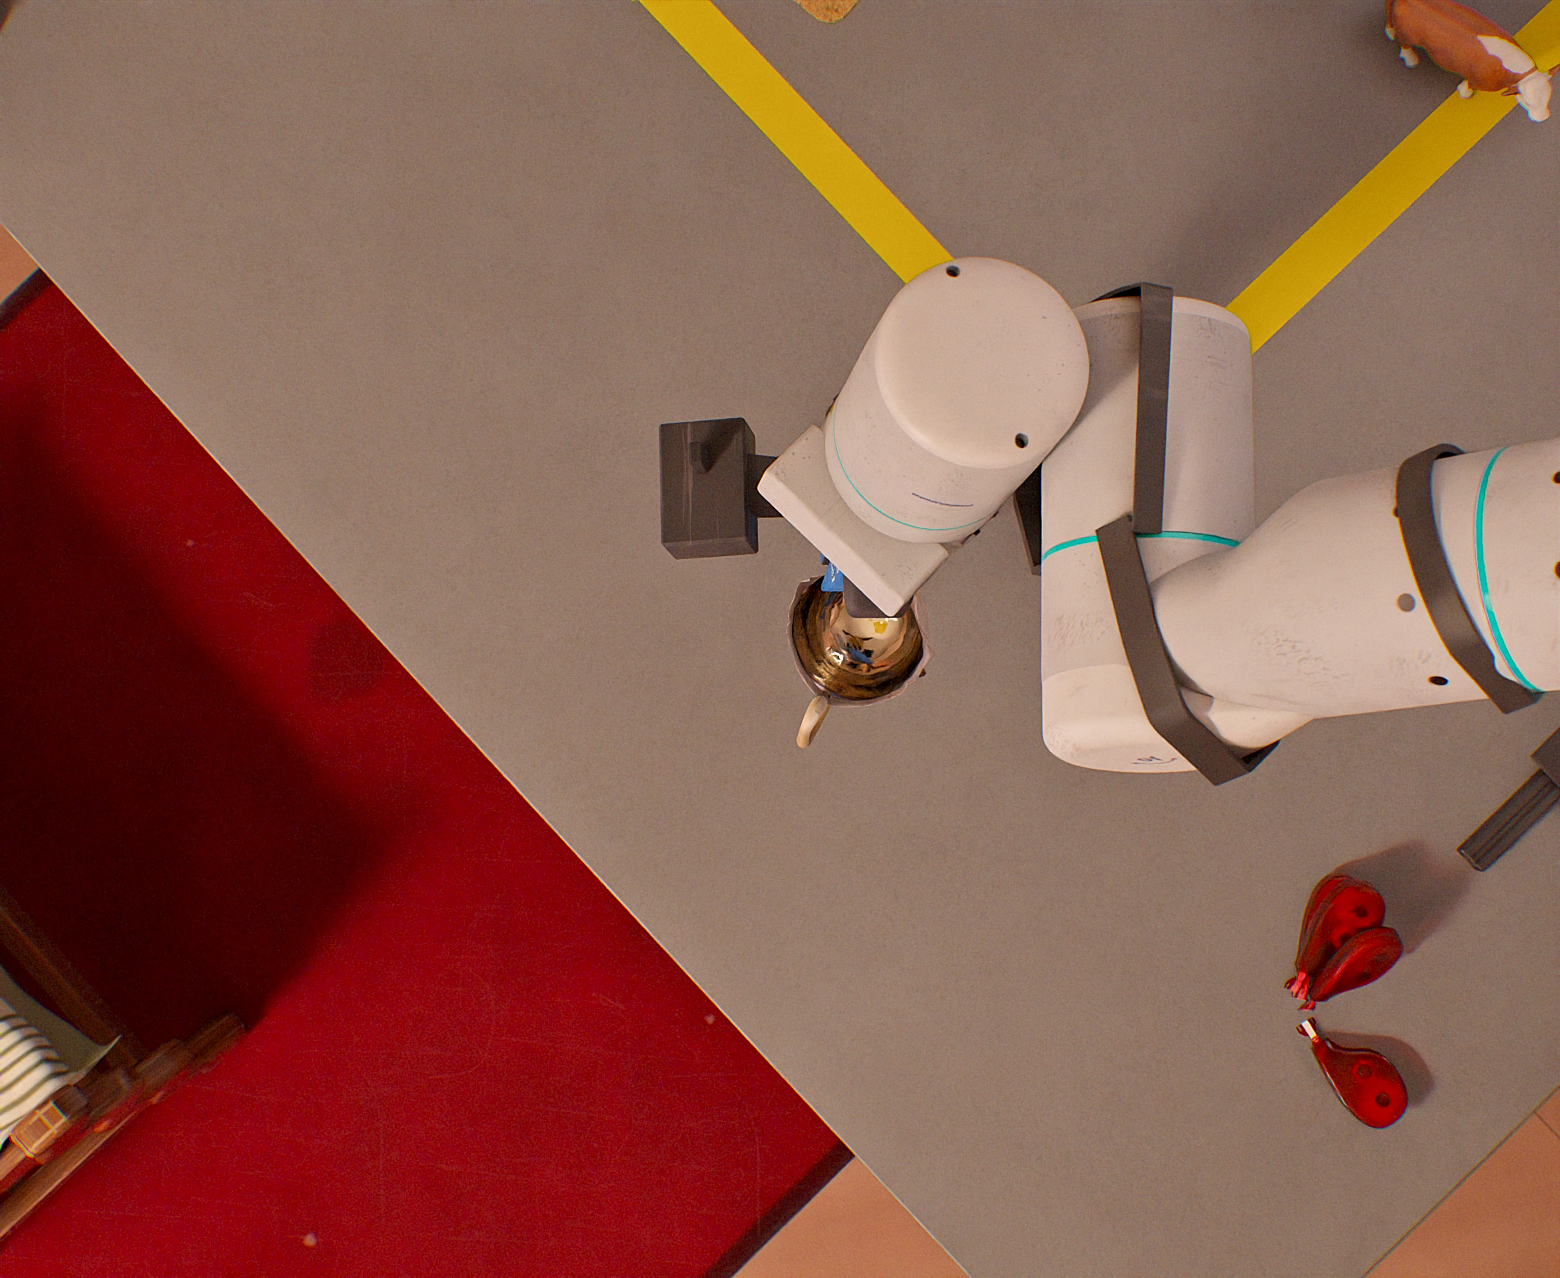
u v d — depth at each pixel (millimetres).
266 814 2509
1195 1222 1654
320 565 1680
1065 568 1132
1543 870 1667
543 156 1696
